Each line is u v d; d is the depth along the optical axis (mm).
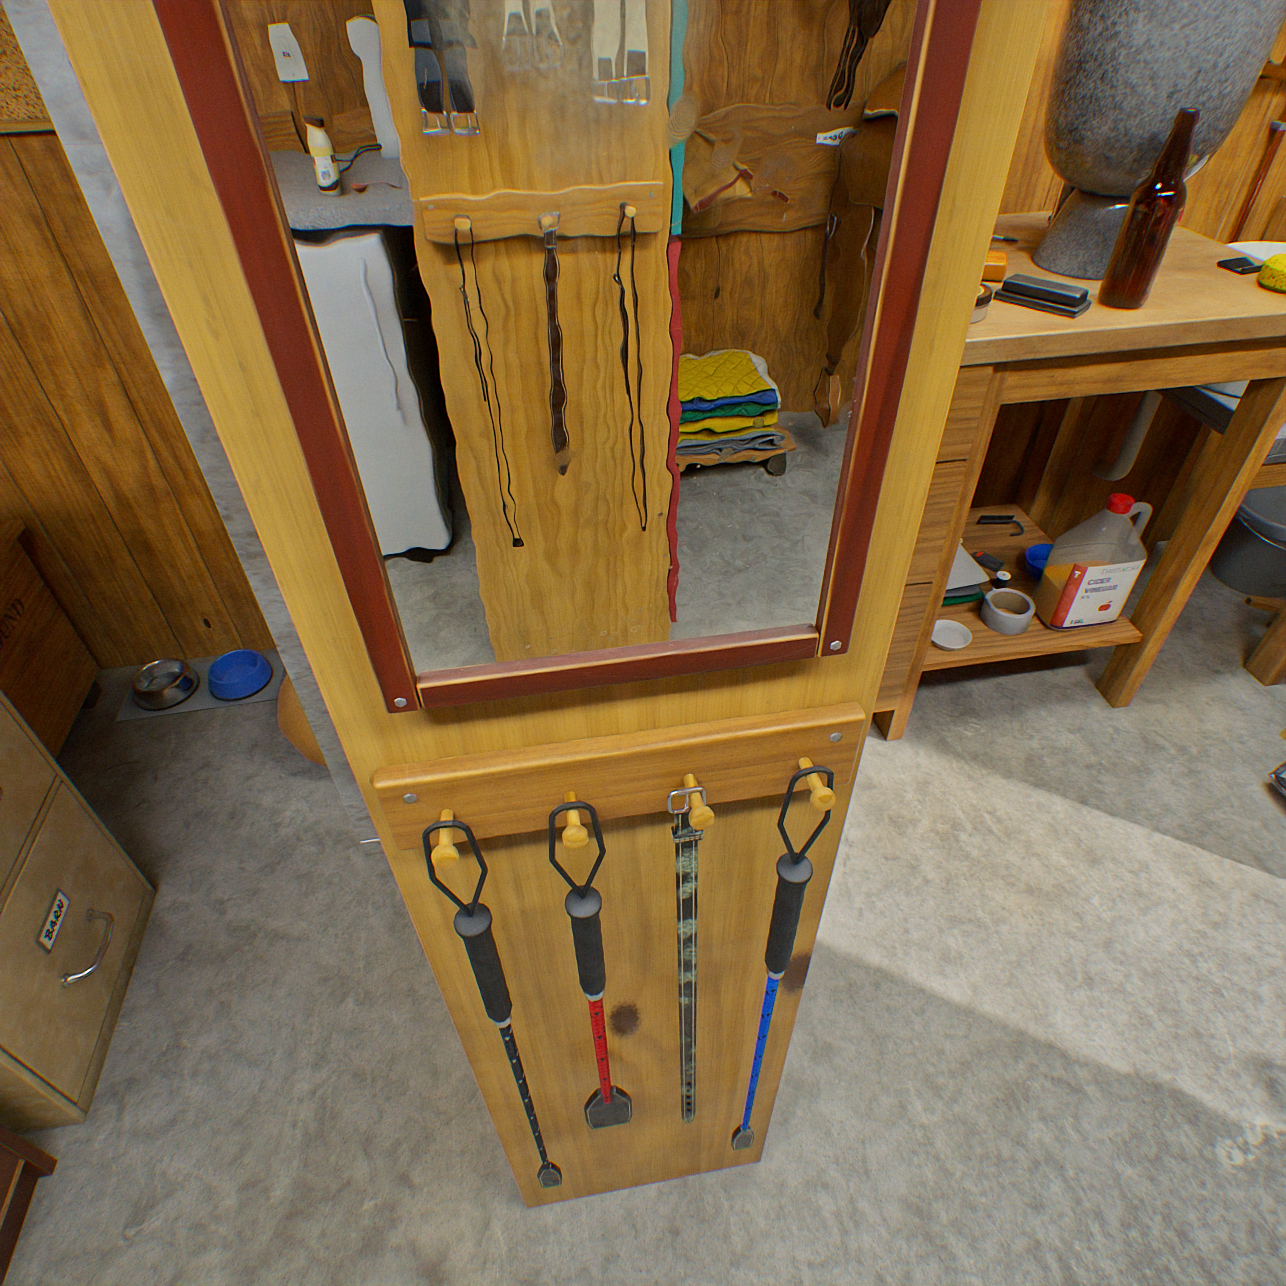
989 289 1185
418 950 1429
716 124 294
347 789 523
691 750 511
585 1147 1011
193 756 1777
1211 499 1494
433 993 1371
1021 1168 1163
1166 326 1179
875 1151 1183
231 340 324
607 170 298
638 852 607
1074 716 1814
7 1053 1094
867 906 1476
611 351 342
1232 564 2111
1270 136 1616
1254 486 1468
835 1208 1131
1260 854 1540
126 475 1682
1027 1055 1278
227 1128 1222
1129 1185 1145
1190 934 1423
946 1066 1268
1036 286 1211
